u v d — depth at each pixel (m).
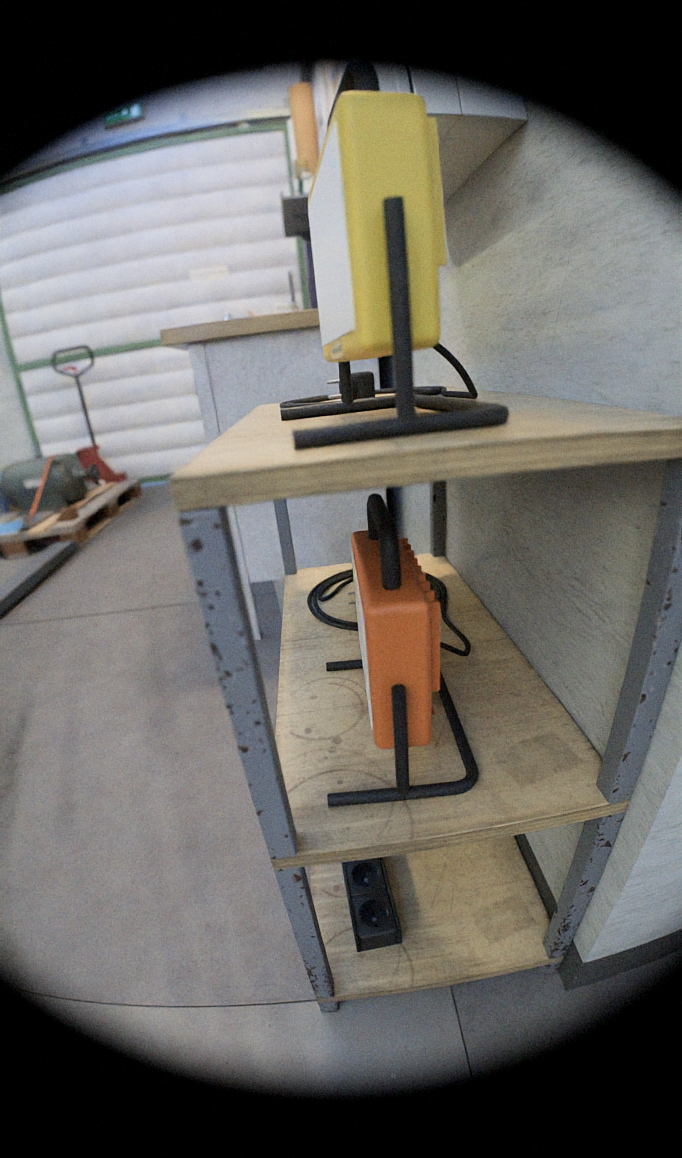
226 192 3.061
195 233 3.166
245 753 0.319
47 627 1.652
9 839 0.814
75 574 2.136
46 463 2.774
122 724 1.119
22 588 1.909
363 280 0.249
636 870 0.383
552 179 0.360
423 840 0.376
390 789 0.412
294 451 0.267
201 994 0.563
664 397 0.295
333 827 0.394
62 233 3.062
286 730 0.512
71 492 2.853
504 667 0.574
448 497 0.852
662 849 0.373
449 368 0.746
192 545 0.251
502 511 0.613
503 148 0.427
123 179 2.945
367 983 0.521
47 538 2.555
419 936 0.569
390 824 0.391
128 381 3.579
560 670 0.503
